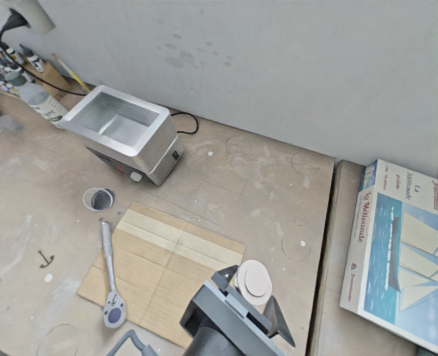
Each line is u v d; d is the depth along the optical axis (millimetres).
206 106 514
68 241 407
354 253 375
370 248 349
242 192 458
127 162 375
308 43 299
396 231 362
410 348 334
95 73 565
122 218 425
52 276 378
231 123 539
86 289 365
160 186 464
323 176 478
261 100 430
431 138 362
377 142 415
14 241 406
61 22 442
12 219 427
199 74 429
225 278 192
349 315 354
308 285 374
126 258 390
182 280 373
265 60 347
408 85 300
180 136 529
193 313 205
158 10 338
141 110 390
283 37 304
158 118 363
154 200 448
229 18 309
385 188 401
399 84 303
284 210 440
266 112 455
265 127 502
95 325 345
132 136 424
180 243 403
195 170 483
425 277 329
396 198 391
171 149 432
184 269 381
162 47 402
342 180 474
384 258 342
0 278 376
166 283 371
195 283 371
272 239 412
